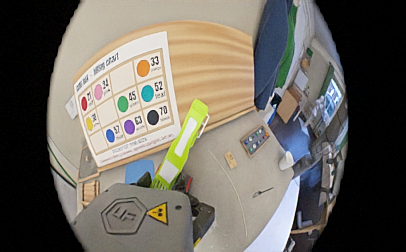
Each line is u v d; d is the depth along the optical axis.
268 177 0.269
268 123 0.884
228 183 0.268
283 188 0.231
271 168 0.288
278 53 0.311
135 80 0.219
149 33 0.194
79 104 0.121
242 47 0.333
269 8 0.209
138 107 0.244
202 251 0.148
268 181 0.260
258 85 0.474
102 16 0.078
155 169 0.278
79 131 0.204
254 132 0.382
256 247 0.206
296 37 0.486
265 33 0.301
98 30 0.098
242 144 0.345
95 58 0.126
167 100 0.278
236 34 0.303
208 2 0.223
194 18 0.256
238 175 0.282
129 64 0.197
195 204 0.083
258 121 0.431
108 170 0.233
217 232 0.182
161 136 0.301
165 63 0.243
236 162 0.309
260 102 0.536
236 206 0.225
